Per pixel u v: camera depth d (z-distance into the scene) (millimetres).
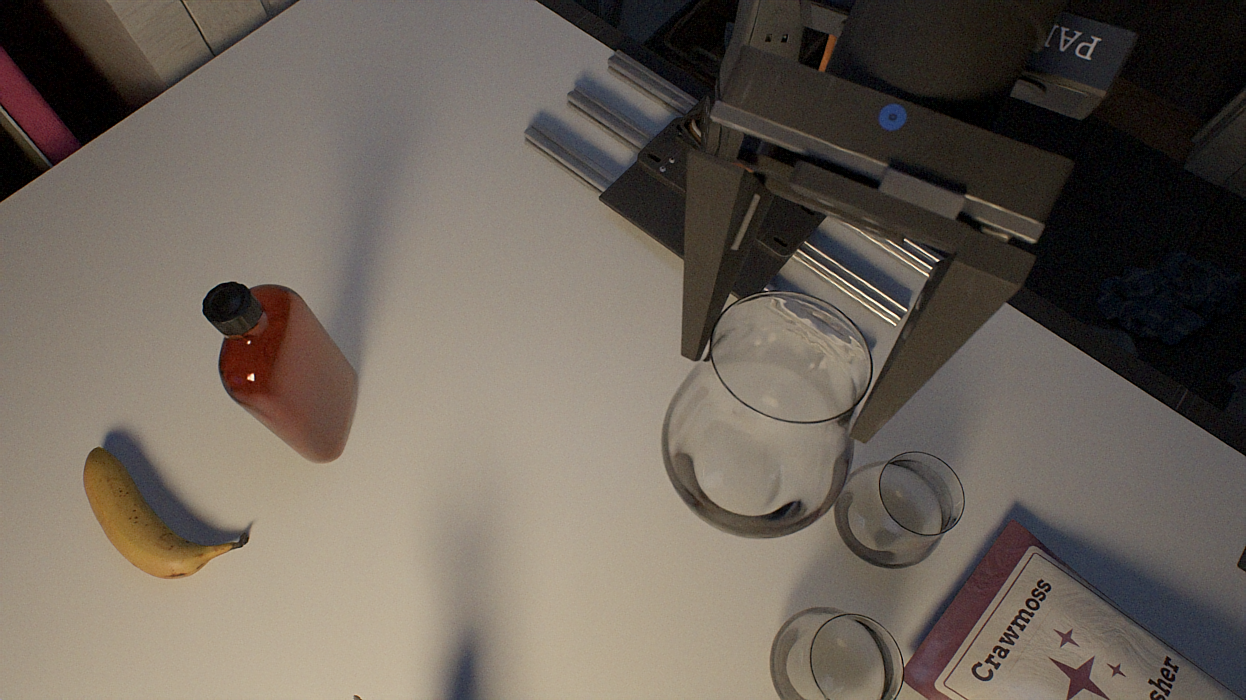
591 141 823
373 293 737
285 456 666
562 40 886
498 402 692
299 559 629
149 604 611
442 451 671
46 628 602
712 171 236
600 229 775
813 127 224
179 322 719
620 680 595
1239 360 1672
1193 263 1699
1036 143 1921
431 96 845
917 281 757
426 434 677
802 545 643
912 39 218
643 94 850
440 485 658
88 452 663
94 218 766
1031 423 695
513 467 666
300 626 607
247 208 776
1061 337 737
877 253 770
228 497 649
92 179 786
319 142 814
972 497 664
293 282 740
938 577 635
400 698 586
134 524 602
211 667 592
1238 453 688
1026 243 1791
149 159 799
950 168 213
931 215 211
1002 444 686
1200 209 1845
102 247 752
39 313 720
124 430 672
